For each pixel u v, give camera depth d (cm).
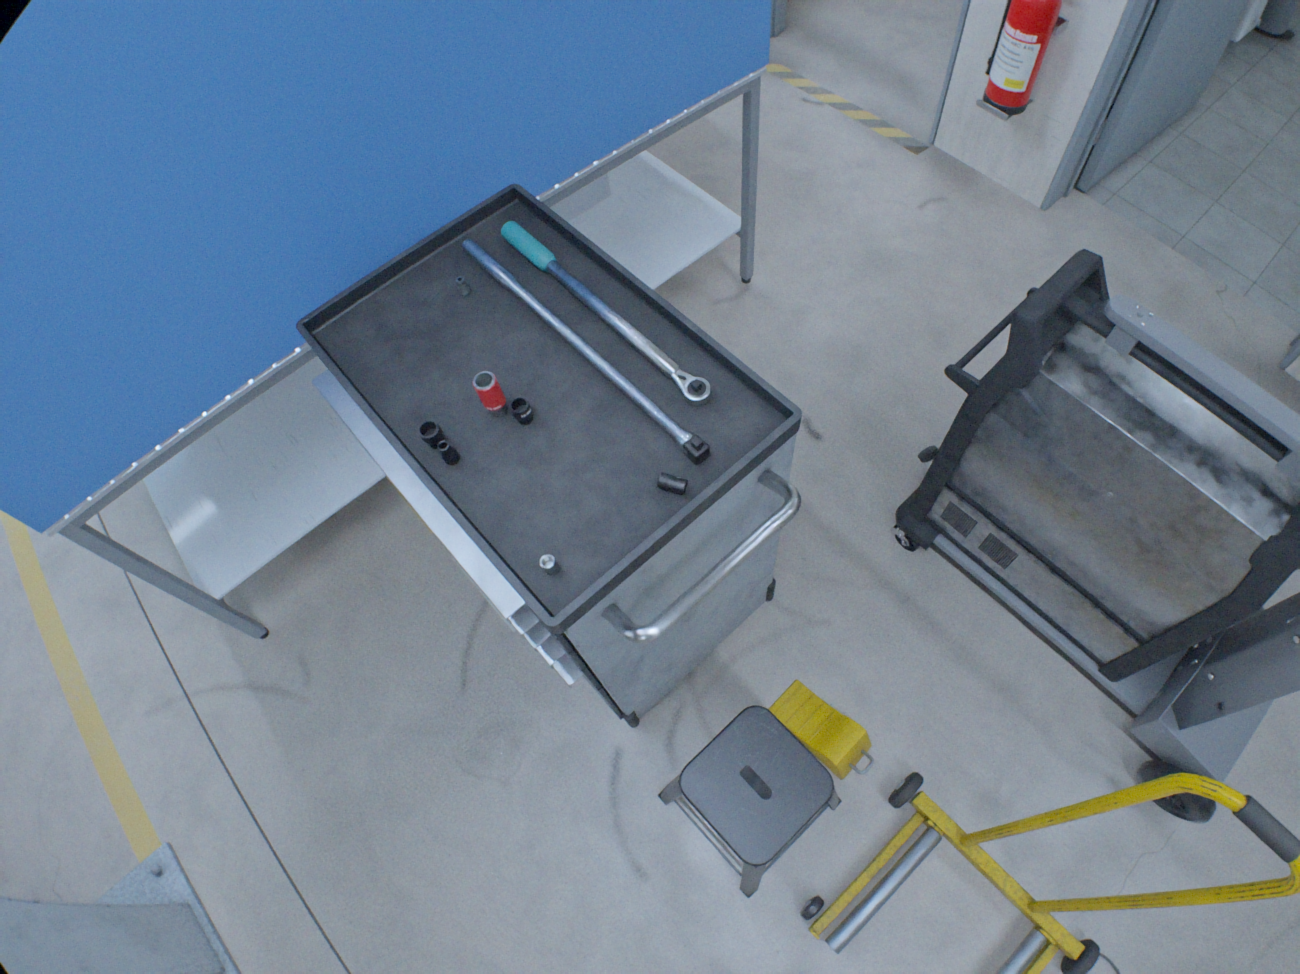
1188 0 192.2
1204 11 208.1
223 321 120.3
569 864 161.4
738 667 180.5
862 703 175.1
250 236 113.6
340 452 188.2
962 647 180.2
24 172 81.9
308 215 118.5
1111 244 241.3
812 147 269.3
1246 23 259.5
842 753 160.1
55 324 98.9
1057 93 216.0
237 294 118.9
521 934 154.8
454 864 162.1
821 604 187.1
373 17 102.8
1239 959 142.6
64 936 112.1
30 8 67.2
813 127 274.9
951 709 173.4
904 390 216.4
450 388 108.6
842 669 179.1
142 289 106.0
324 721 178.4
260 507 181.7
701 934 153.6
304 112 105.9
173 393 122.2
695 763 129.0
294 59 99.1
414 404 107.6
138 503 210.9
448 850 163.6
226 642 189.1
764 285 238.0
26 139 79.3
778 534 138.0
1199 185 255.0
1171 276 233.9
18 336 95.5
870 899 148.1
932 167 261.8
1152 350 116.8
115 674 185.8
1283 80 289.9
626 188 229.6
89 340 104.7
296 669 185.0
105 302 102.9
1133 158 262.4
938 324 227.4
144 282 105.5
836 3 318.4
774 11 295.2
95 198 91.9
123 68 83.1
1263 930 144.8
